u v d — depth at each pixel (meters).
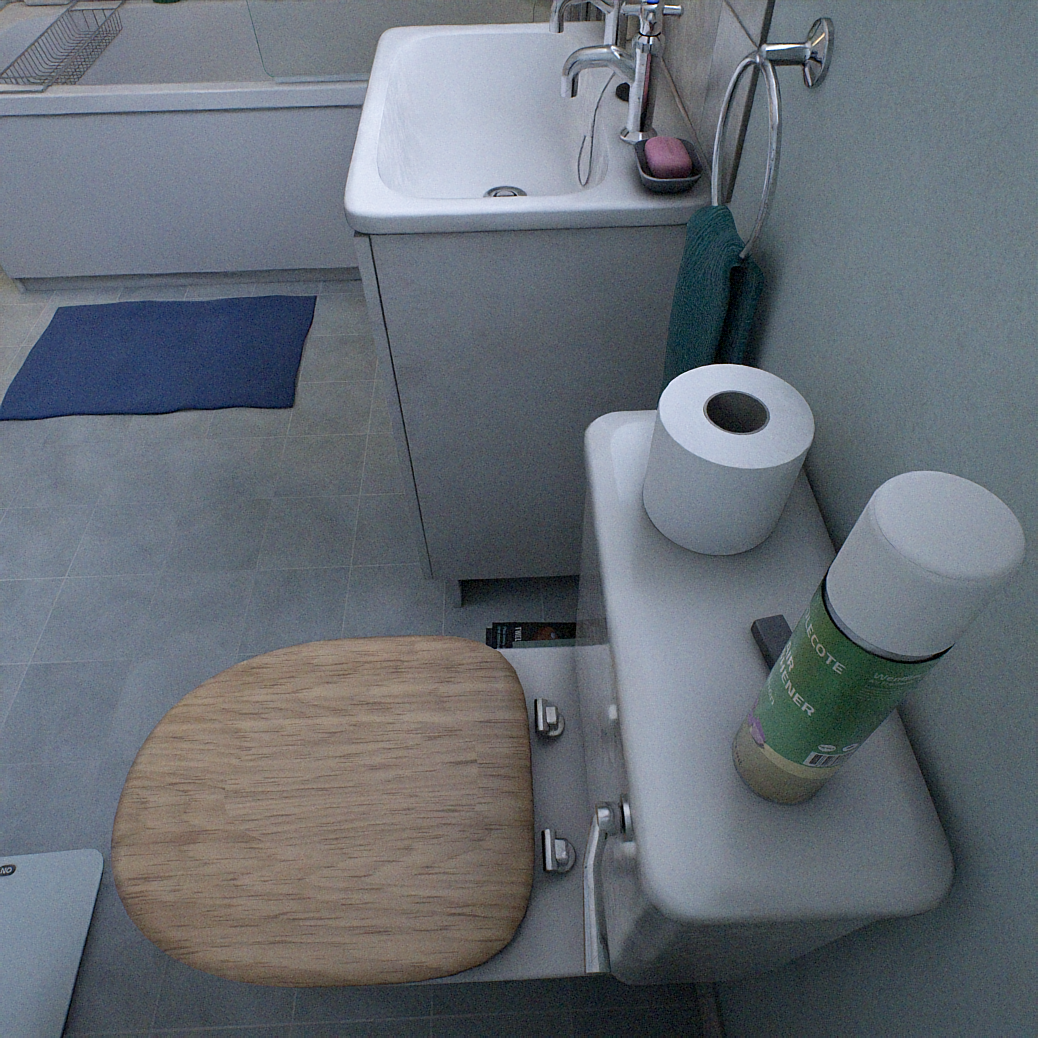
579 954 0.732
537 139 1.218
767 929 0.472
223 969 0.693
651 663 0.495
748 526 0.524
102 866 1.151
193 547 1.575
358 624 1.449
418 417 1.061
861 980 0.568
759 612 0.519
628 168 0.871
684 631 0.510
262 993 1.061
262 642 1.426
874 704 0.325
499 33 1.171
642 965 0.601
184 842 0.757
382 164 0.943
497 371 1.000
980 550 0.258
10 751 1.294
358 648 0.901
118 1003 1.056
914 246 0.458
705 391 0.522
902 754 0.455
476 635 1.430
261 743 0.822
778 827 0.427
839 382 0.567
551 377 1.012
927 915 0.472
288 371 1.926
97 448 1.768
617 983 1.064
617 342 0.970
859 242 0.527
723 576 0.539
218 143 1.854
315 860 0.744
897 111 0.471
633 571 0.543
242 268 2.130
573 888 0.770
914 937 0.489
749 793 0.440
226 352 1.984
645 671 0.492
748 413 0.529
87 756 1.287
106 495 1.672
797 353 0.645
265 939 0.702
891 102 0.478
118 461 1.740
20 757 1.287
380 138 0.952
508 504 1.223
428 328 0.940
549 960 0.729
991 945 0.408
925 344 0.450
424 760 0.807
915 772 0.448
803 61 0.574
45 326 2.079
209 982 1.071
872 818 0.430
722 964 0.606
